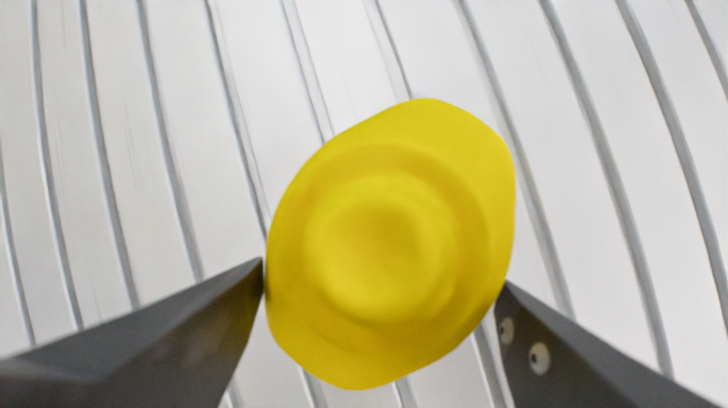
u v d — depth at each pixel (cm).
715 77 22.4
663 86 22.9
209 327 7.3
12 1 28.6
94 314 25.9
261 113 25.4
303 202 7.2
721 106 22.3
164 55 26.4
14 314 26.7
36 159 27.2
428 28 24.6
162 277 25.5
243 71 25.7
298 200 7.2
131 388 5.2
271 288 9.7
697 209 23.0
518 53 23.9
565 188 23.1
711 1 22.6
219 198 25.3
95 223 26.3
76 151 26.8
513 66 23.9
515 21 24.0
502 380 22.9
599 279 22.6
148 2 26.9
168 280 25.4
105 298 25.9
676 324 21.9
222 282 8.1
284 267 7.2
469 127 10.0
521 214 23.3
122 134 26.4
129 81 26.6
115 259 25.9
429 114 9.9
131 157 26.2
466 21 25.5
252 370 24.5
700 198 22.5
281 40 25.5
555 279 24.1
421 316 5.8
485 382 23.1
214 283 8.0
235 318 8.3
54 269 26.5
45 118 27.3
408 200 5.0
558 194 23.2
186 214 26.8
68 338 5.3
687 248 22.1
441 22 24.5
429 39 24.5
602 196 22.9
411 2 24.8
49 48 27.7
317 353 9.6
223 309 7.7
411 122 9.6
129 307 25.7
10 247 27.4
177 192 26.5
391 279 5.1
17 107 27.7
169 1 26.7
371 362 9.1
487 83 25.2
